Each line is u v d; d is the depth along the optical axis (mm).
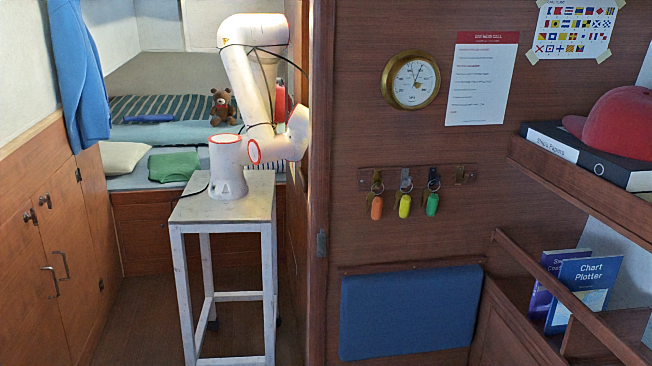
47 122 1658
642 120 827
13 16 1502
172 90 4151
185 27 2044
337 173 1036
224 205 1567
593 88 1078
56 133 1731
